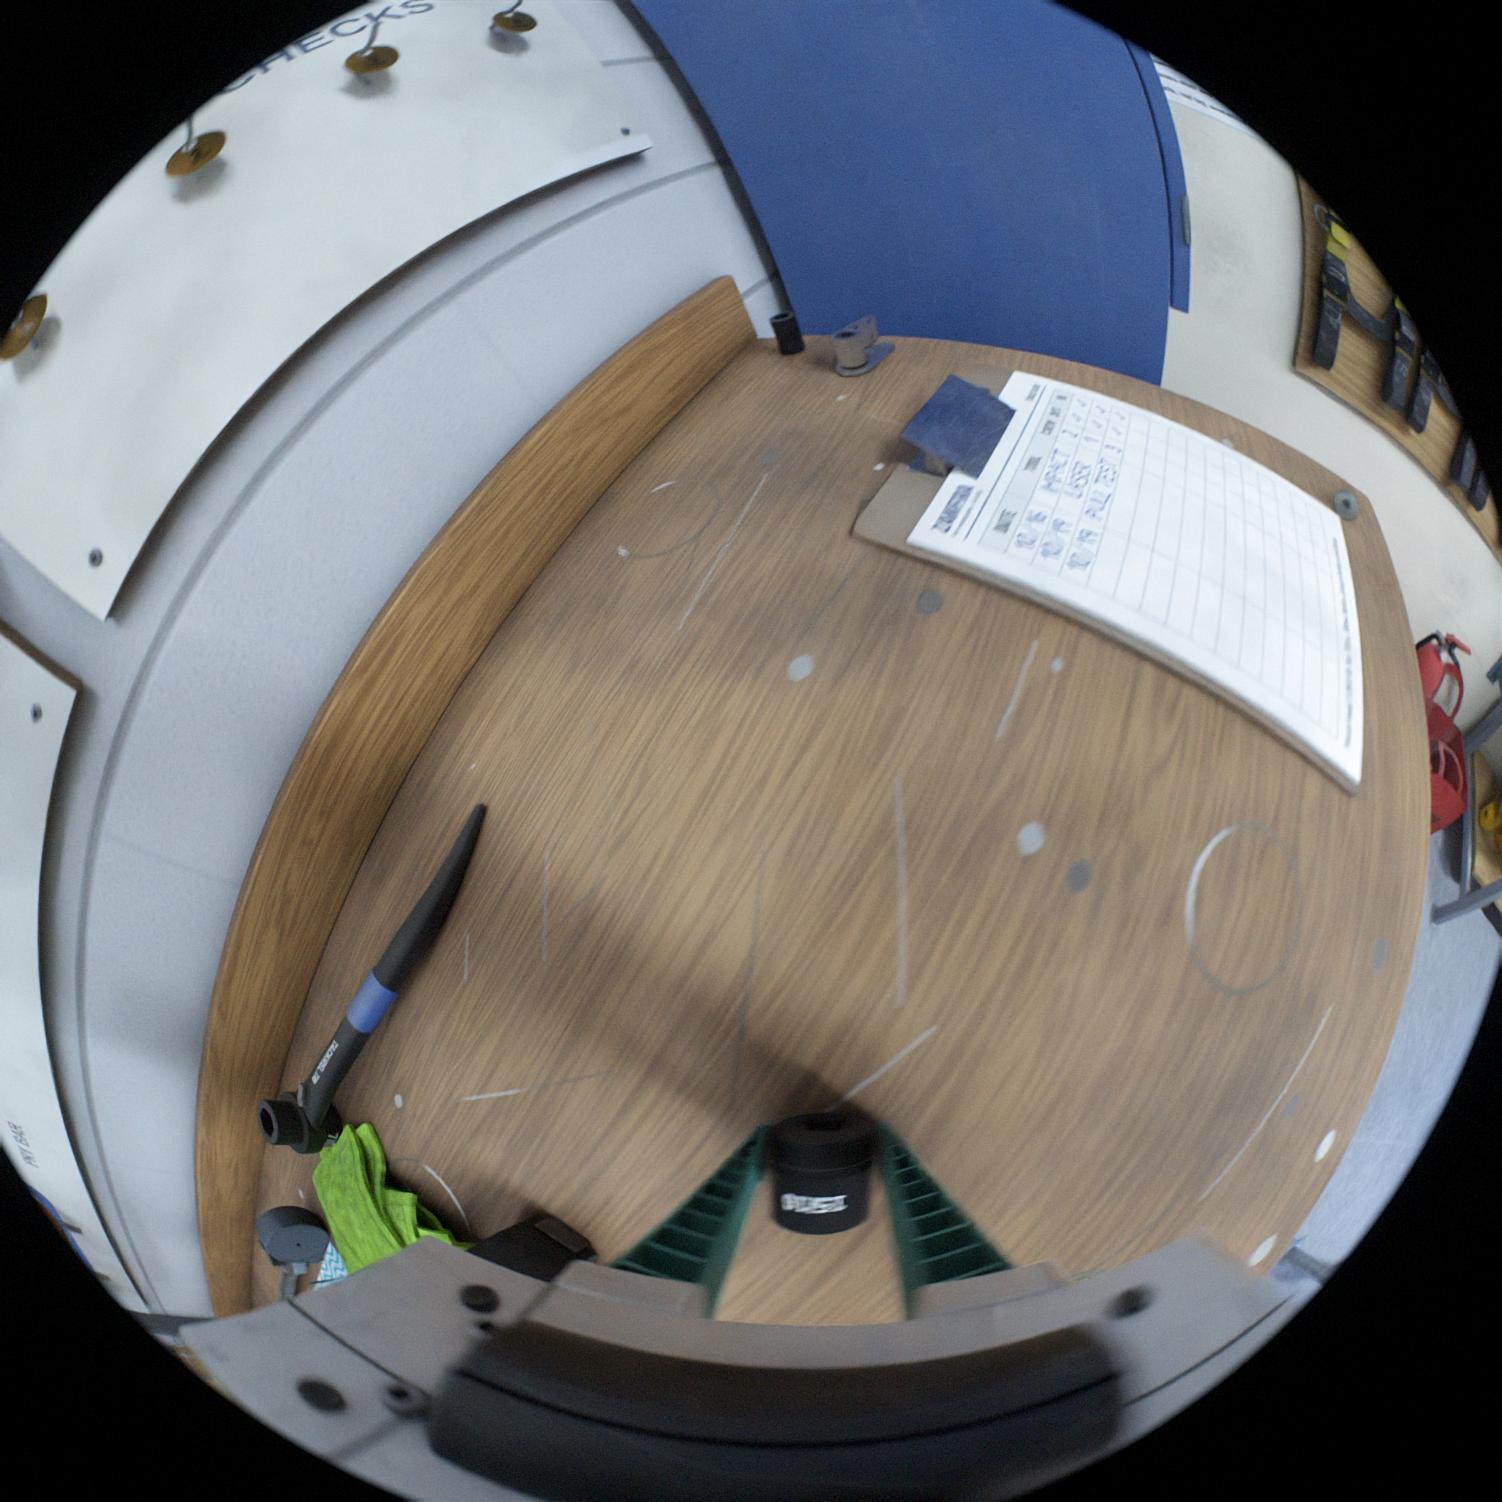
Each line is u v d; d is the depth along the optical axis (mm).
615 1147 174
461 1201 179
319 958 289
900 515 249
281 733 247
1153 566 179
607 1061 193
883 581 240
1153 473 195
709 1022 187
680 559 300
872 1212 129
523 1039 211
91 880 133
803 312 428
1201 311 362
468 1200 178
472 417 272
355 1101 229
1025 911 160
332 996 272
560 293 266
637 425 361
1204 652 155
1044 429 235
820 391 332
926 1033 155
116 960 146
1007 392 259
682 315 337
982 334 343
